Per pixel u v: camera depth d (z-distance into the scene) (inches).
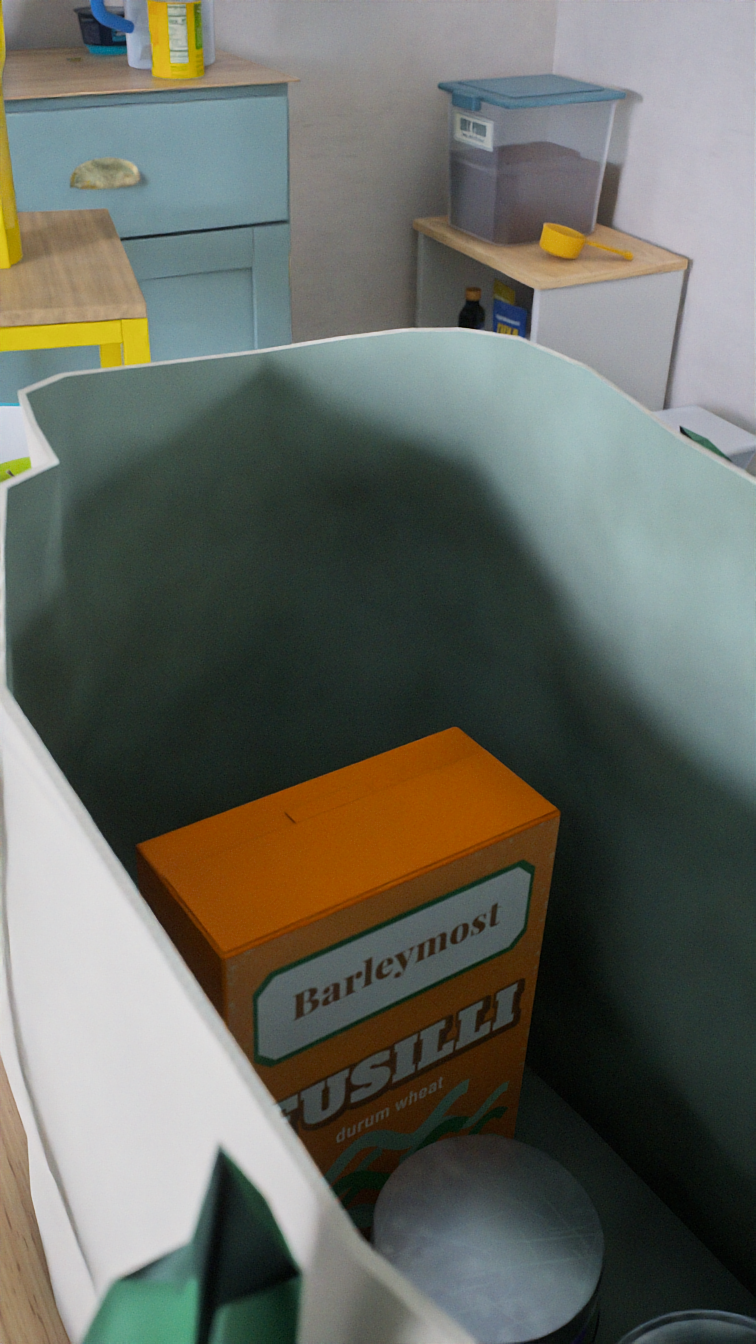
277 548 19.17
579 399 14.88
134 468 16.50
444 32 96.14
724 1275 19.18
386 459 18.40
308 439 17.99
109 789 18.94
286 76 76.02
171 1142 9.87
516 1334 14.15
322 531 19.32
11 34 82.71
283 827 15.93
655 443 13.72
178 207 76.04
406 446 18.24
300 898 14.85
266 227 79.17
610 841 18.12
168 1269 6.99
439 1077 17.71
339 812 16.17
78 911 10.68
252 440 17.65
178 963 9.32
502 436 16.61
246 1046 14.99
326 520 19.26
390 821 16.06
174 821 20.25
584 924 19.29
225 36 88.94
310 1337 8.43
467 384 16.86
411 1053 17.03
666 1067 17.86
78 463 15.89
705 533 13.65
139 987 9.91
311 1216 8.25
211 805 20.65
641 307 92.48
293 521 18.96
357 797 16.43
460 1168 15.87
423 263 100.64
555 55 101.10
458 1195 15.56
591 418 14.77
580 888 19.15
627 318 92.37
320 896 14.89
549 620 17.61
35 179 71.54
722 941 16.59
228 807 20.93
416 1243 15.01
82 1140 11.71
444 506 18.81
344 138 96.53
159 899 15.34
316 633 20.37
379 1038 16.45
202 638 18.56
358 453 18.27
